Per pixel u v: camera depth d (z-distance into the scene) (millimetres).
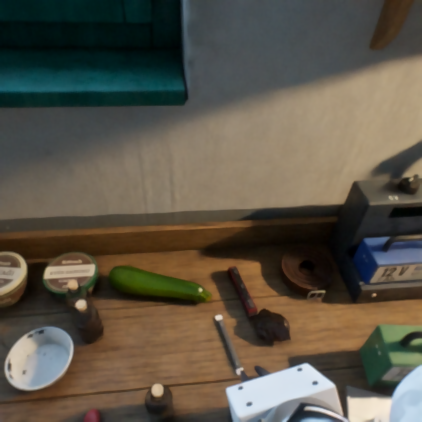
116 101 513
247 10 476
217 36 495
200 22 480
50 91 493
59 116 552
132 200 692
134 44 620
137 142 601
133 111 560
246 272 731
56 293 629
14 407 529
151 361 589
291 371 346
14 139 572
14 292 631
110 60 579
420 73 571
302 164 676
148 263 737
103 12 559
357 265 699
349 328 649
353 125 627
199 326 638
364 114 613
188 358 595
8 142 574
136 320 642
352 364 600
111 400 542
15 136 568
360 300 677
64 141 584
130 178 653
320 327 648
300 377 328
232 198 718
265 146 636
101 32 601
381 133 646
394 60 550
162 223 747
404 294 681
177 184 676
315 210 771
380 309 681
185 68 529
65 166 619
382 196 634
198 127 593
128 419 524
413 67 562
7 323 626
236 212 748
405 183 639
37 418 520
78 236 698
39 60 566
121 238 716
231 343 611
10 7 540
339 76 558
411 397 174
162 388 463
